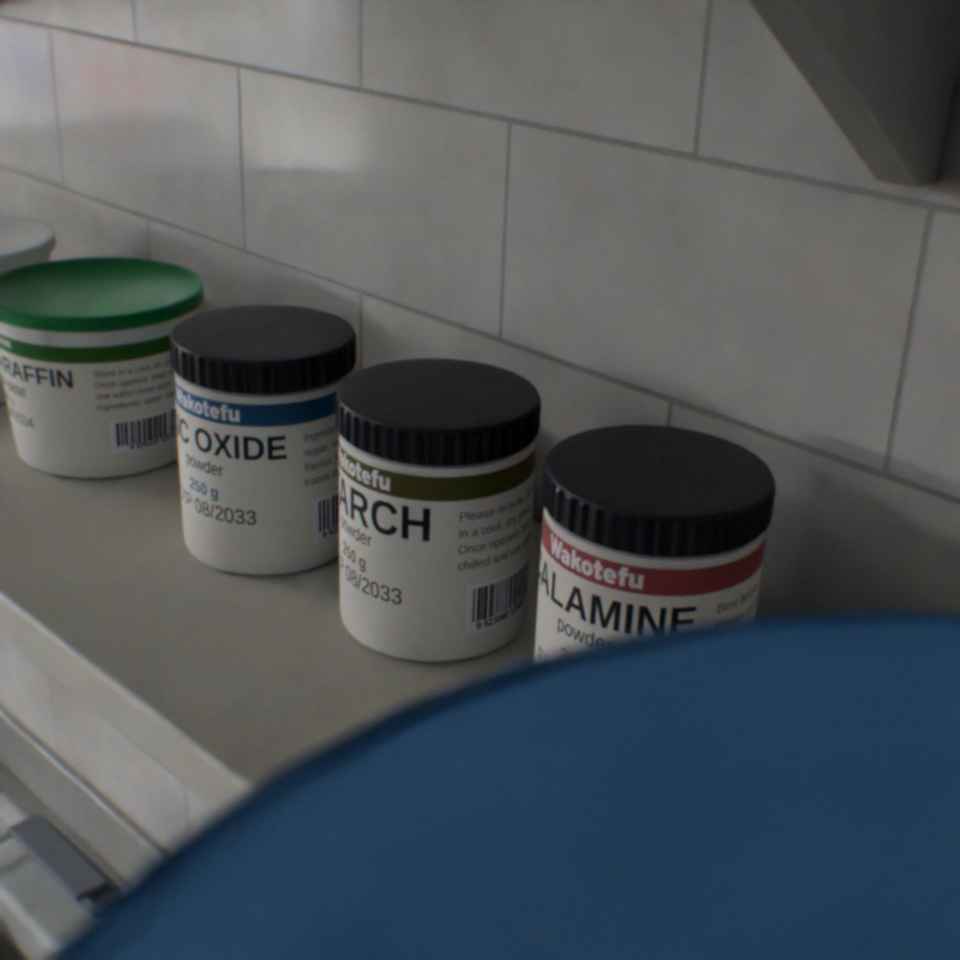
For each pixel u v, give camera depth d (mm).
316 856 85
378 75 632
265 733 469
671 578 424
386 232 658
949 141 444
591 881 84
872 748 97
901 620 115
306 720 477
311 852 85
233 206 744
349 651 520
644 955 78
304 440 551
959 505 477
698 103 510
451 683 502
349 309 695
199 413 548
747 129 498
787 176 491
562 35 548
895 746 98
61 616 536
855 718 101
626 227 551
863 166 468
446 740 96
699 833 88
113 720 501
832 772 95
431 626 506
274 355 538
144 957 76
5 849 897
